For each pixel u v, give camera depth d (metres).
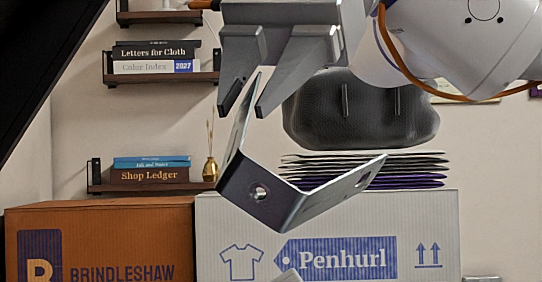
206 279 2.405
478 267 3.256
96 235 2.429
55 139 3.227
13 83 0.895
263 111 0.716
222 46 0.791
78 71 3.233
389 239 2.408
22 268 2.421
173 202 2.500
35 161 2.954
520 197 3.264
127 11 3.238
